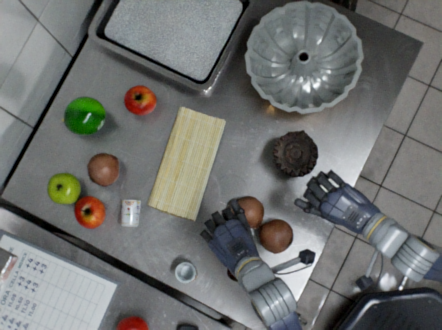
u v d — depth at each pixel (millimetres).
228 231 1391
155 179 1674
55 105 1730
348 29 1616
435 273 1371
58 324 1656
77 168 1699
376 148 2550
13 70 1553
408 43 1681
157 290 1655
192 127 1683
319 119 1669
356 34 1696
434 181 2513
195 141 1678
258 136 1675
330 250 2504
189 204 1652
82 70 1739
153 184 1677
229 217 1420
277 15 1643
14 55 1528
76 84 1735
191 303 2281
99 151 1701
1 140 1648
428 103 2562
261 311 1254
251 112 1686
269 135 1673
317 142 1660
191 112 1686
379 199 2519
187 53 1682
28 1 1481
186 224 1654
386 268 2478
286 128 1672
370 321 2212
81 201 1621
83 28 1781
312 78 1670
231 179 1663
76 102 1630
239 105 1691
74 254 1685
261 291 1274
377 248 1347
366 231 1358
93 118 1625
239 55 1712
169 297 1649
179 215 1649
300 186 1646
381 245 1343
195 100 1702
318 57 1681
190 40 1686
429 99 2564
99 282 1664
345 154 1650
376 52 1684
